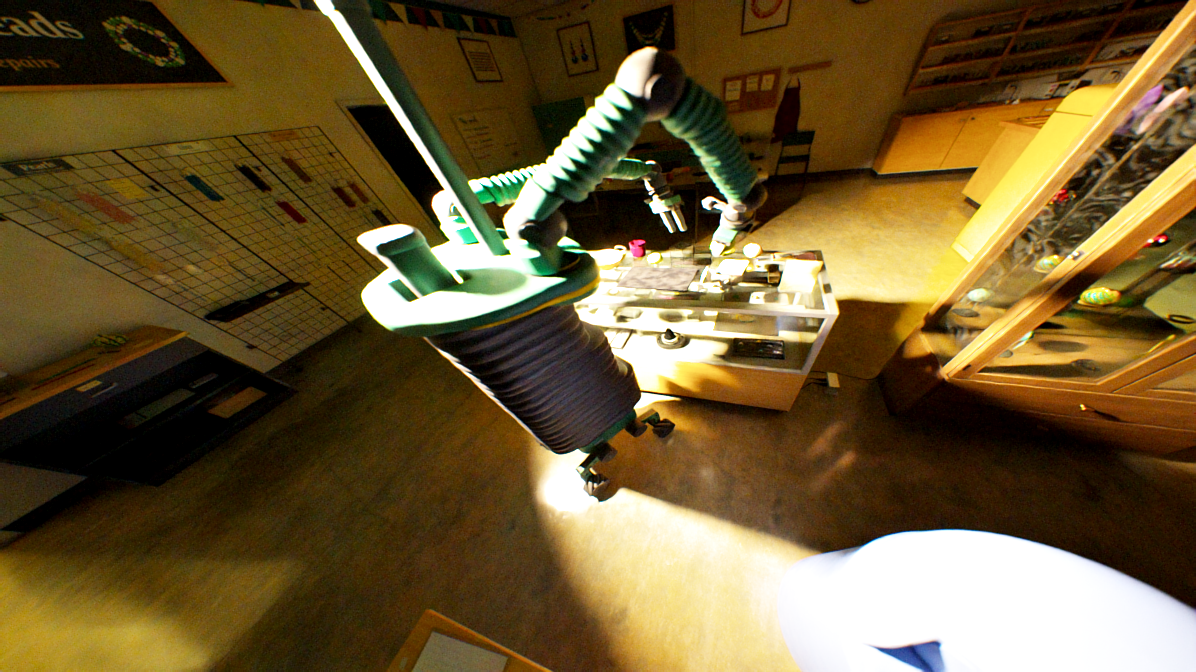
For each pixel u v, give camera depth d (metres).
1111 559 1.033
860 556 0.631
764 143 4.481
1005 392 1.144
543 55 4.703
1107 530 1.092
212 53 2.114
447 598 1.211
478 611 1.165
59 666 1.217
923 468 1.337
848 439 1.487
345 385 2.400
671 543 1.250
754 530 1.245
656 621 1.072
